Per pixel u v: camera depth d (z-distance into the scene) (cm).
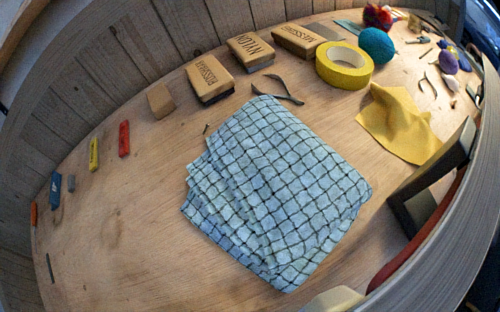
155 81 45.9
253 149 26.3
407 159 22.9
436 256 5.2
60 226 33.3
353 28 39.6
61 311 21.5
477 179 5.3
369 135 26.6
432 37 35.1
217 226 24.4
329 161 22.8
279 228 21.8
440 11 48.8
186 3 32.3
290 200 22.3
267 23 45.6
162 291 23.1
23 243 51.5
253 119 28.5
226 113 34.4
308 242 19.2
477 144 6.2
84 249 28.8
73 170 40.2
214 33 42.5
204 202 25.5
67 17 17.9
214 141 30.1
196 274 23.6
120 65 36.7
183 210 26.6
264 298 20.5
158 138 35.7
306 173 23.2
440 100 25.1
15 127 23.6
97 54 30.7
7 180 28.1
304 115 30.7
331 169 22.4
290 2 41.3
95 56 30.7
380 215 21.4
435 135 21.5
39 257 30.9
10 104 18.2
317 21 44.2
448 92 25.1
